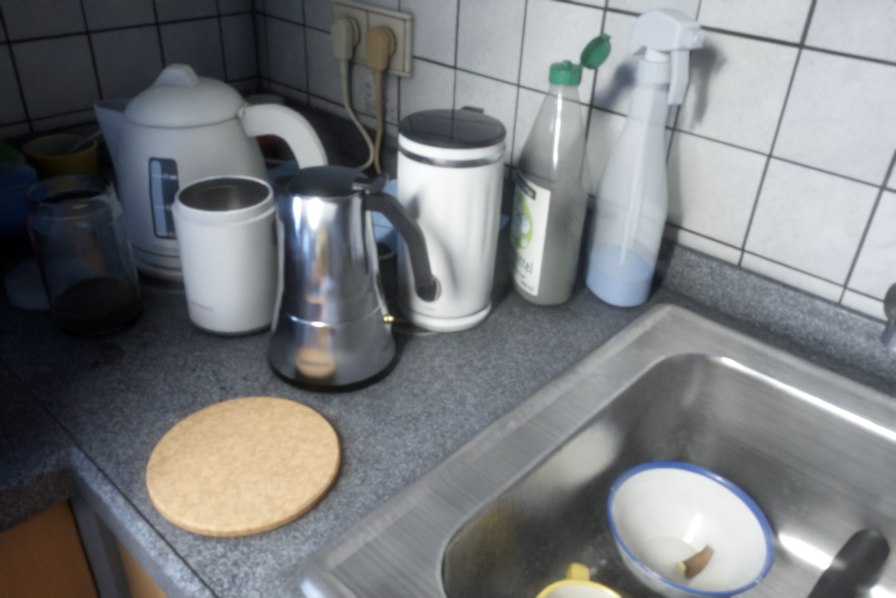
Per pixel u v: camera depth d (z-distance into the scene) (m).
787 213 0.718
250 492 0.520
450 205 0.647
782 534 0.708
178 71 0.728
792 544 0.702
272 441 0.565
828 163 0.675
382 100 1.052
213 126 0.724
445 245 0.668
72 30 0.995
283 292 0.613
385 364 0.649
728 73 0.708
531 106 0.879
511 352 0.697
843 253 0.695
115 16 1.029
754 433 0.702
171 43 1.103
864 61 0.627
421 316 0.719
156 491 0.516
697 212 0.782
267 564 0.481
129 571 0.638
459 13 0.903
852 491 0.654
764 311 0.750
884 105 0.628
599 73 0.802
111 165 1.034
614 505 0.669
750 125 0.711
